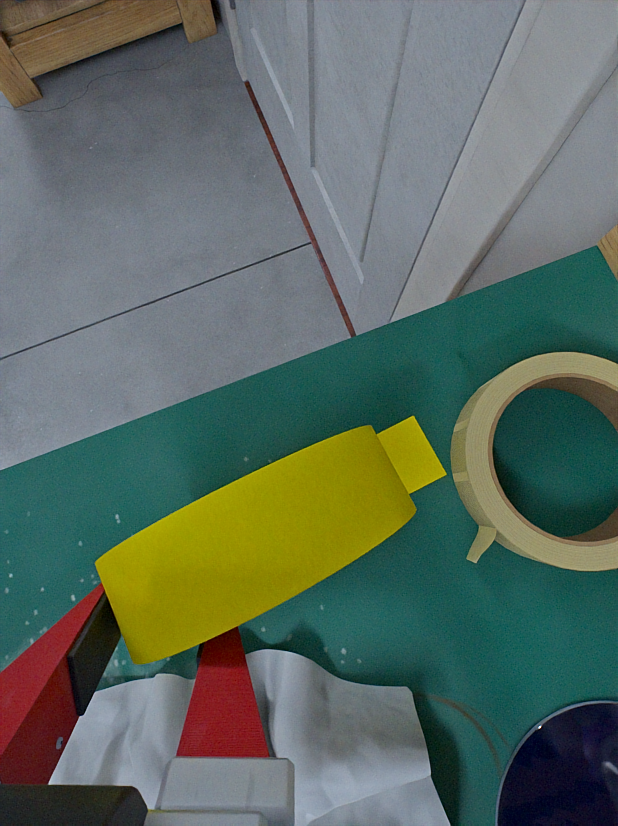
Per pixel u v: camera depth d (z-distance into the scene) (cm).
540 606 22.6
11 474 25.5
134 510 24.8
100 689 23.2
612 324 25.0
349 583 23.4
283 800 9.4
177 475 25.0
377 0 46.8
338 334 115.7
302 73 79.1
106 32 124.4
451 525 23.6
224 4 123.5
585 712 21.7
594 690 21.8
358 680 22.5
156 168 127.9
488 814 21.2
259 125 128.5
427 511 23.8
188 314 119.2
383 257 72.9
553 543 20.9
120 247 124.0
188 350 117.3
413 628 22.8
